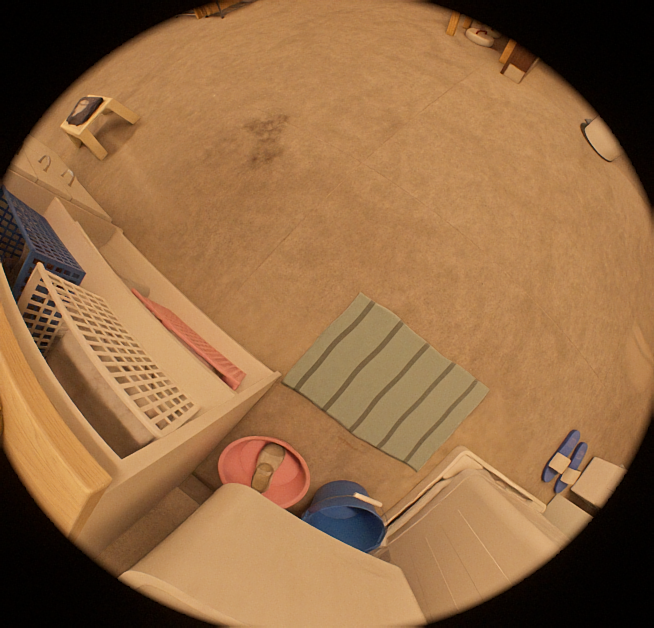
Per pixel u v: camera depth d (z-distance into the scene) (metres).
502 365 0.933
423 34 1.083
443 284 0.964
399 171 1.003
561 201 0.969
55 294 0.356
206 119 1.063
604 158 0.965
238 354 0.923
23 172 0.449
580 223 0.958
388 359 0.947
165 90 1.103
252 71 1.083
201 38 1.148
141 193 1.044
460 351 0.944
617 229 0.945
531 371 0.924
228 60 1.103
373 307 0.958
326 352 0.954
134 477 0.199
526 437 0.903
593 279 0.936
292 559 0.334
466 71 1.045
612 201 0.957
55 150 1.126
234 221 1.011
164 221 1.026
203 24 1.173
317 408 0.949
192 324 0.937
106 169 1.071
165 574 0.179
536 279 0.950
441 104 1.026
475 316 0.951
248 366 0.919
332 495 0.796
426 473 0.913
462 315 0.953
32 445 0.121
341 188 1.005
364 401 0.939
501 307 0.949
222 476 0.832
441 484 0.818
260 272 0.992
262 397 0.959
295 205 1.007
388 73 1.052
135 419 0.478
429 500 0.806
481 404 0.925
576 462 0.848
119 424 0.461
